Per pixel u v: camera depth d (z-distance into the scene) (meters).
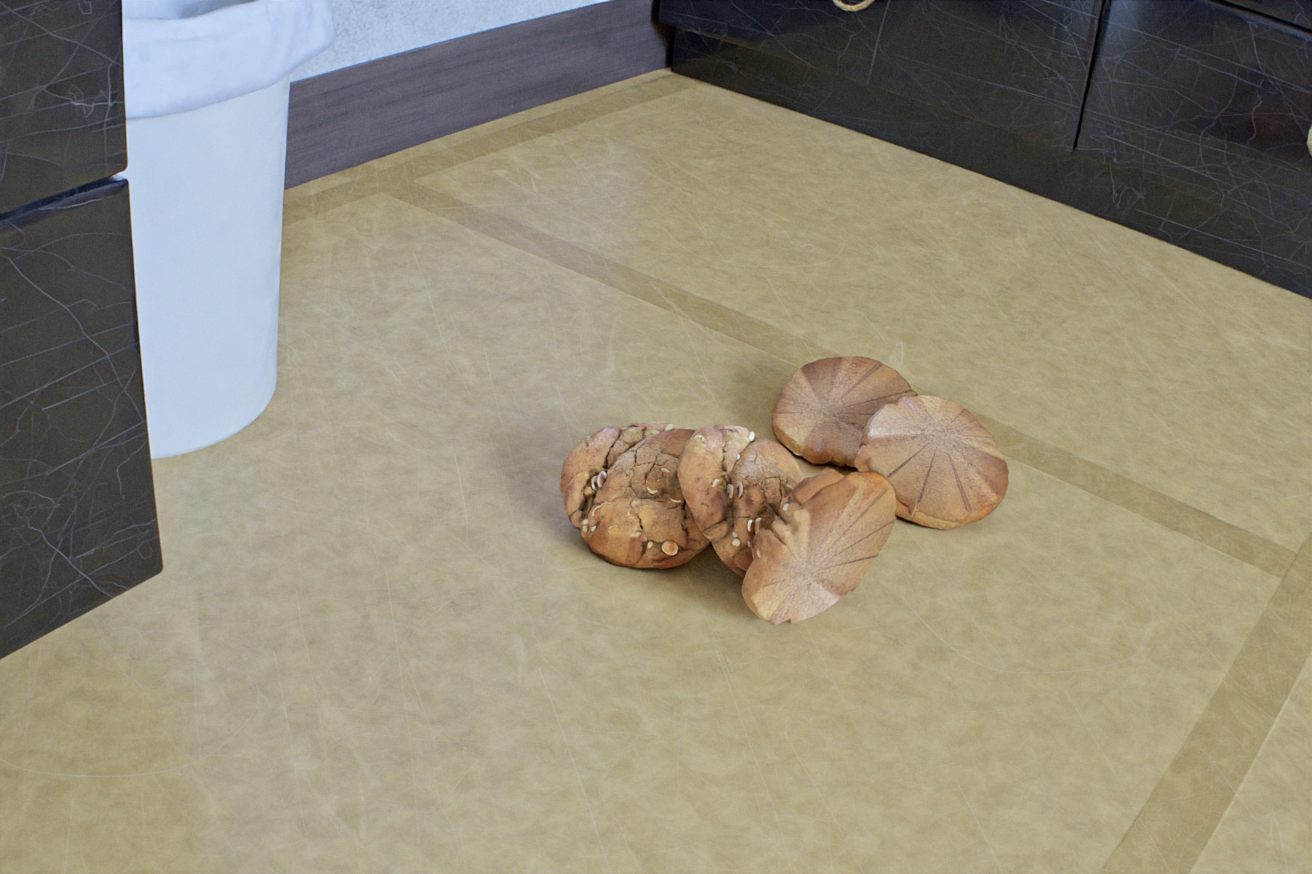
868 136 1.603
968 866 0.695
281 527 0.885
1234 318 1.292
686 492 0.851
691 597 0.866
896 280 1.277
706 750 0.755
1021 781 0.751
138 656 0.769
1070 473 1.026
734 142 1.540
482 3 1.449
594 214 1.338
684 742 0.758
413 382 1.049
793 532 0.793
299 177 1.337
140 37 0.757
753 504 0.857
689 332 1.154
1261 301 1.334
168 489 0.906
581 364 1.094
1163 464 1.049
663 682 0.798
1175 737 0.788
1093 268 1.351
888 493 0.826
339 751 0.726
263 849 0.663
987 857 0.701
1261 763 0.772
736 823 0.711
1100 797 0.743
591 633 0.829
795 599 0.832
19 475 0.646
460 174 1.395
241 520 0.887
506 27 1.486
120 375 0.676
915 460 0.957
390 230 1.271
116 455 0.693
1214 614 0.893
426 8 1.388
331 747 0.728
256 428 0.978
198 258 0.869
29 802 0.665
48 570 0.682
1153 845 0.713
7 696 0.726
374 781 0.711
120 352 0.671
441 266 1.217
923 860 0.697
